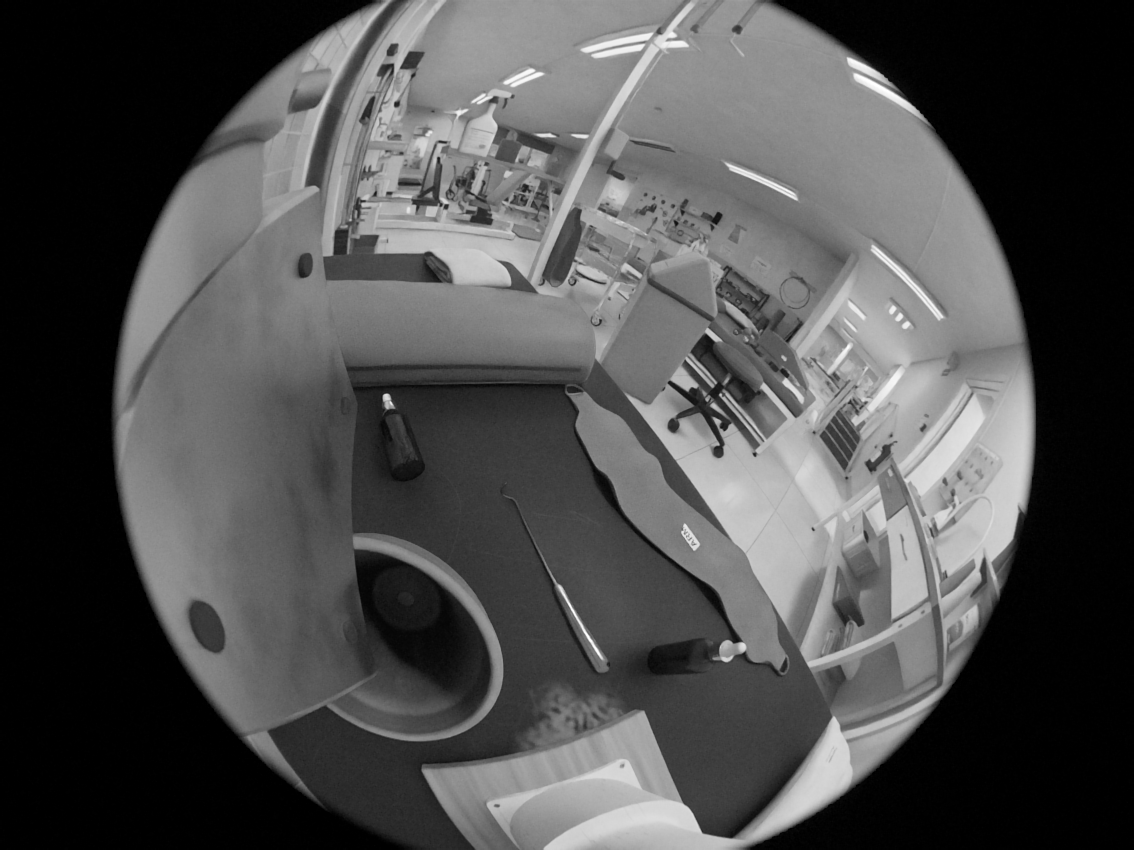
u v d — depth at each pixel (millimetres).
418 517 243
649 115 2285
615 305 2673
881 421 2947
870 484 1147
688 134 2376
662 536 333
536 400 424
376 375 300
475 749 111
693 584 305
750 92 816
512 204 4642
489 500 289
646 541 328
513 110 3757
